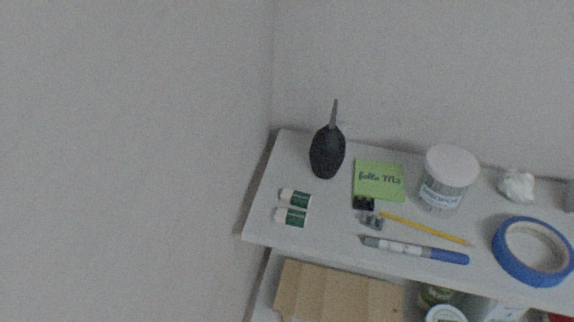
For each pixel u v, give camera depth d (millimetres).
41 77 190
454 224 633
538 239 622
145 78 283
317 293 888
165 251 383
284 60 683
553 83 607
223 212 564
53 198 215
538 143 679
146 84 286
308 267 929
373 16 602
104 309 292
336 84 691
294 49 666
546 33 564
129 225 303
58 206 220
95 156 244
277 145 731
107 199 267
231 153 543
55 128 206
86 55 218
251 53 542
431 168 594
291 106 742
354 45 638
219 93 446
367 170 692
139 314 354
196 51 361
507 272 579
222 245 596
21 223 196
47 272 222
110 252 284
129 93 267
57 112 205
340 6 603
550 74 600
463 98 656
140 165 301
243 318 926
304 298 879
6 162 180
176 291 437
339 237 607
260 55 592
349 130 748
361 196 659
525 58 593
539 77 606
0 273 189
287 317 866
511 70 609
